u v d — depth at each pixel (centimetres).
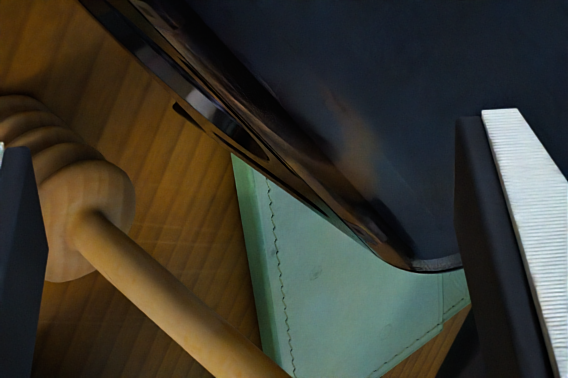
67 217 19.9
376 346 31.1
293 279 27.8
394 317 31.0
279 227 26.7
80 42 21.9
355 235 16.2
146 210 24.8
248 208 26.1
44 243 10.5
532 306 8.4
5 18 20.7
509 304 8.4
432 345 34.0
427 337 32.5
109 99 22.9
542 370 7.9
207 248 26.5
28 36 21.1
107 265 19.3
